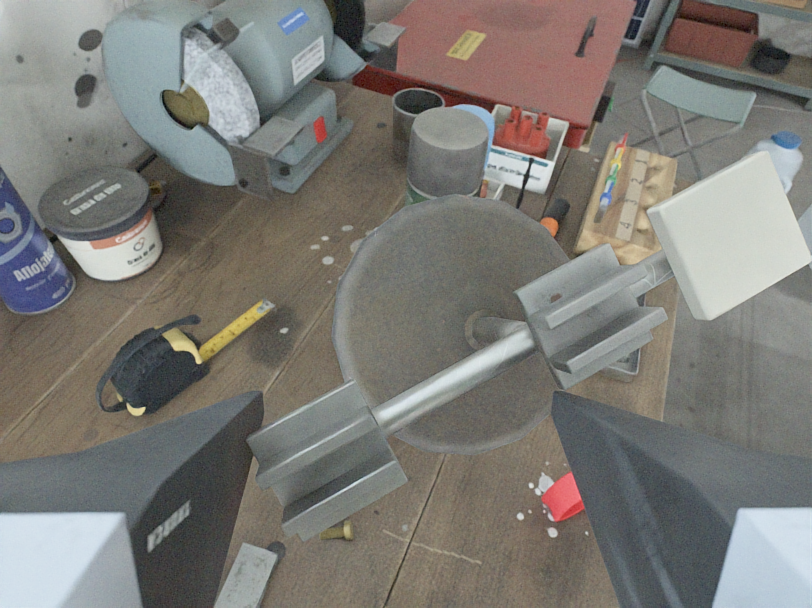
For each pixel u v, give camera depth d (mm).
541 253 163
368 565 396
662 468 73
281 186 660
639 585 79
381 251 156
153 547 62
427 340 152
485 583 393
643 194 639
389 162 717
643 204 630
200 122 546
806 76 2707
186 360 456
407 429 159
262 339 521
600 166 726
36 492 62
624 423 93
